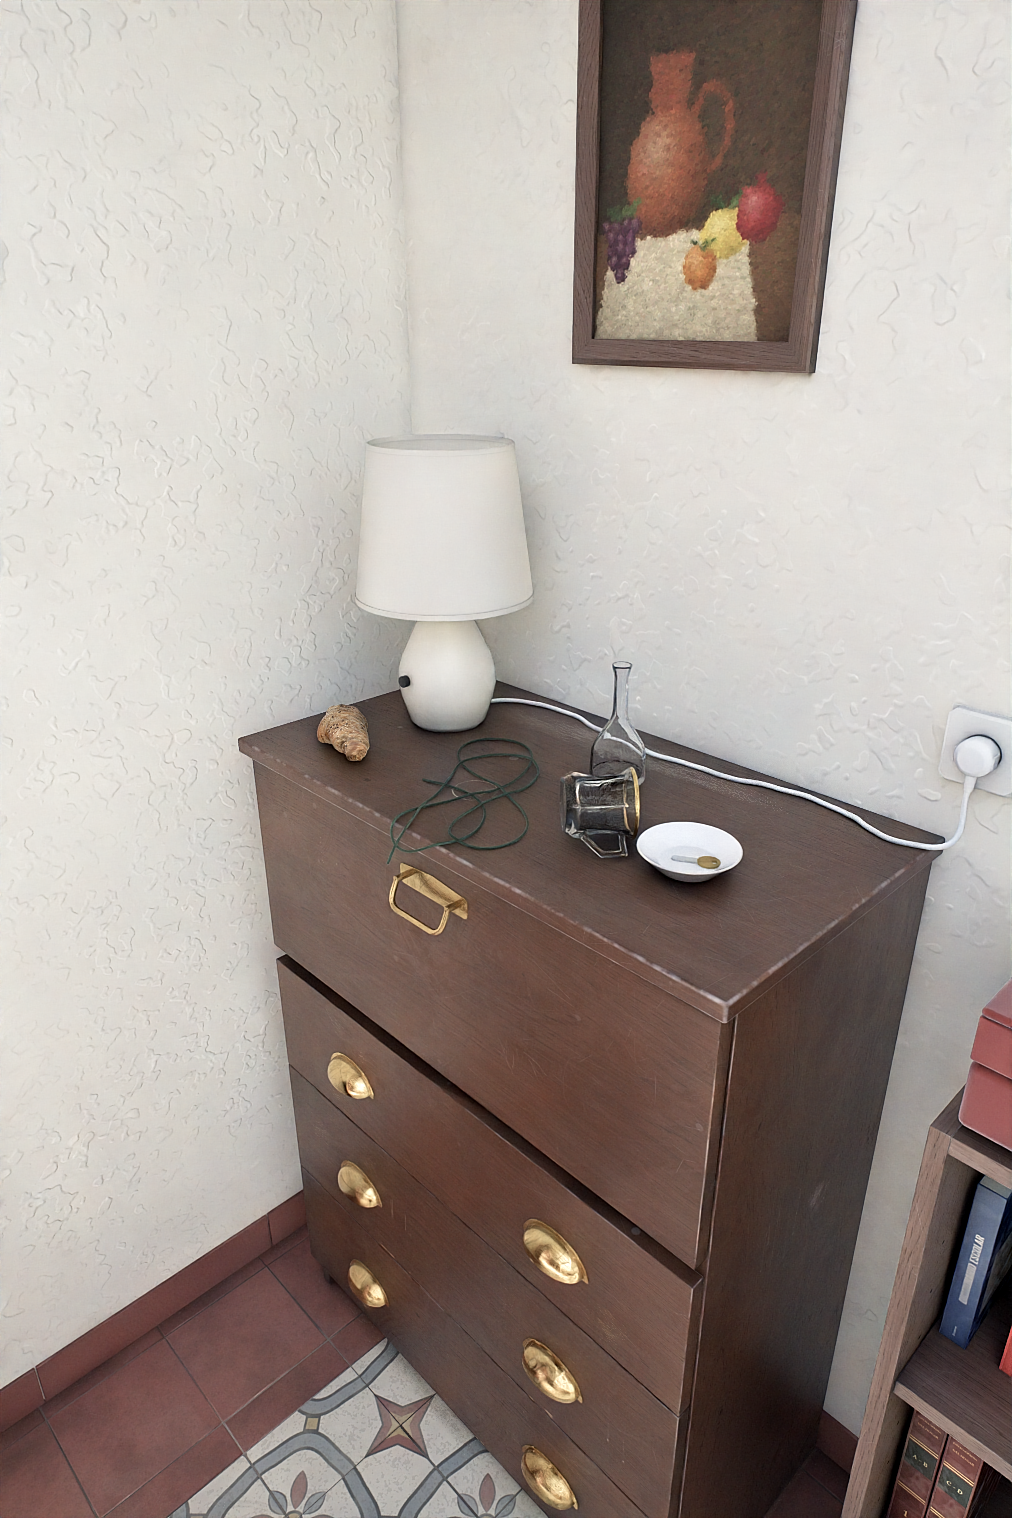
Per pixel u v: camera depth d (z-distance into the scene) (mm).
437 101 1314
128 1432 1546
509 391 1370
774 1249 1116
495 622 1529
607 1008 952
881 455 1020
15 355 1126
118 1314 1643
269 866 1412
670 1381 1055
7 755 1251
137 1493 1466
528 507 1407
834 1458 1505
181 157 1188
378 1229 1500
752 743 1242
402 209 1416
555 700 1481
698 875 966
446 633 1308
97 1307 1614
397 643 1647
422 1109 1286
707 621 1238
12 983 1346
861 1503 991
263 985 1661
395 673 1663
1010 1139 762
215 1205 1732
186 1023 1572
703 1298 1008
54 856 1335
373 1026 1346
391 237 1417
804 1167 1105
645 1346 1070
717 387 1135
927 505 1001
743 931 916
